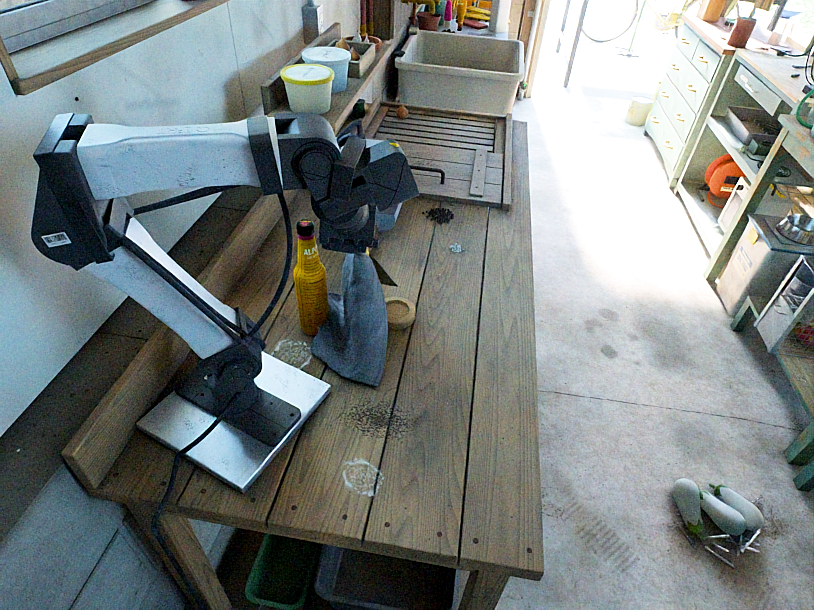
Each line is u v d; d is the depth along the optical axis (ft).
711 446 5.993
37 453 2.162
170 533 2.630
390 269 3.546
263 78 4.259
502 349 3.023
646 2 18.695
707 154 10.354
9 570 1.929
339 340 2.938
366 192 1.879
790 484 5.670
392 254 3.682
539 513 2.267
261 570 3.897
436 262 3.639
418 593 3.888
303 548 4.090
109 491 2.229
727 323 7.686
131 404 2.394
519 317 3.247
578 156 11.886
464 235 3.924
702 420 6.275
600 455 5.814
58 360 2.458
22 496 2.019
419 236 3.878
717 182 9.755
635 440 5.996
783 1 13.376
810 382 6.049
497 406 2.702
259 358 2.252
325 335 2.890
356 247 2.253
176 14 2.927
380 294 2.708
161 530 2.587
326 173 1.735
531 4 13.188
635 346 7.195
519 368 2.916
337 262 3.572
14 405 2.240
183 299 1.974
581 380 6.655
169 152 1.601
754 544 4.940
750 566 4.961
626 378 6.727
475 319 3.208
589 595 4.679
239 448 2.364
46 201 1.529
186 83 3.179
